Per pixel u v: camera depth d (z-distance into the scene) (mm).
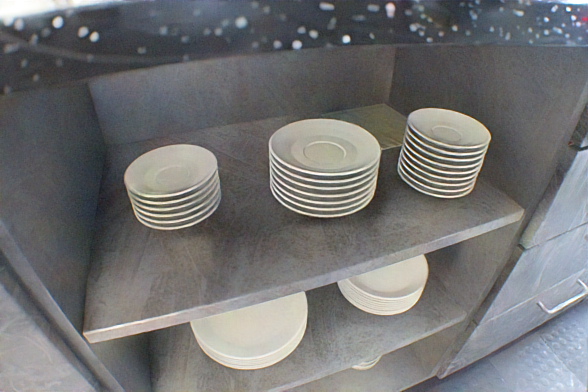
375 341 580
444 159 425
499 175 495
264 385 518
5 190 222
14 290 230
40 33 128
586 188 448
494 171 503
